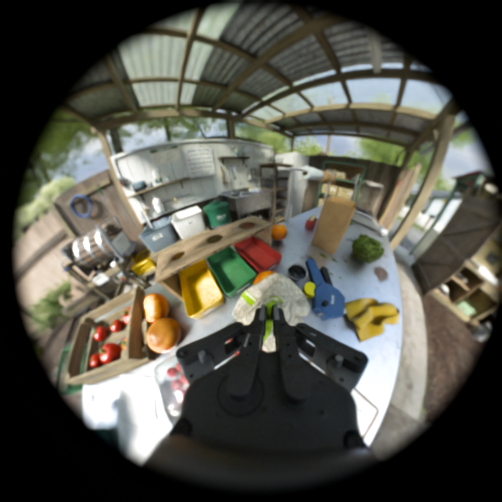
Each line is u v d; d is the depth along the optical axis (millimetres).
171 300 266
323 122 1026
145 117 421
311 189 2503
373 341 137
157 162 844
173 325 175
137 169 713
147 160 745
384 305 165
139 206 945
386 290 234
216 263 402
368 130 757
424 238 934
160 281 190
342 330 185
